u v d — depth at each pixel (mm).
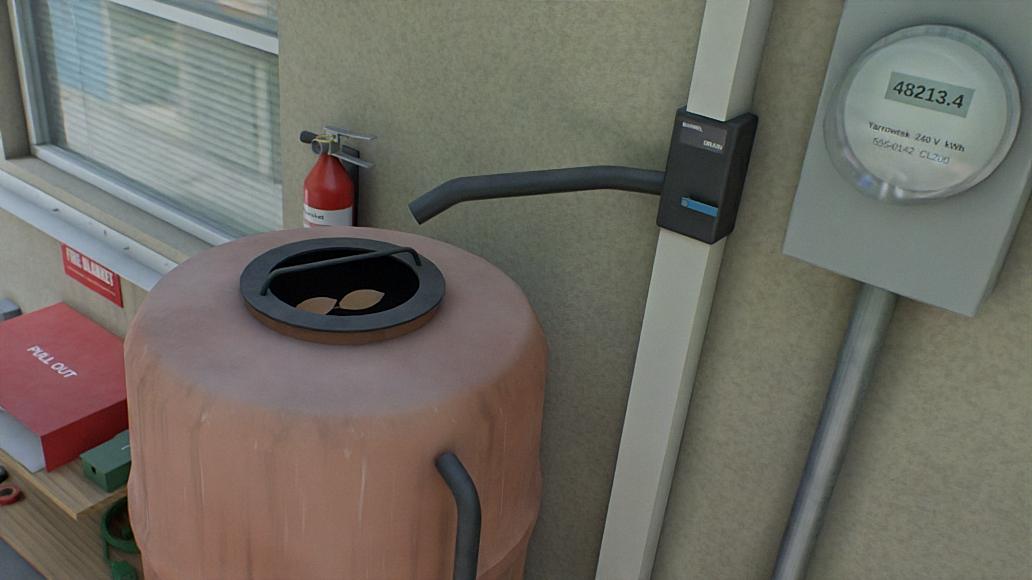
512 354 1158
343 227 1447
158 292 1213
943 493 1163
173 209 2179
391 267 1305
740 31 1055
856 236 1030
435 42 1421
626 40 1222
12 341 2316
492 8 1336
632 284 1347
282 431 1015
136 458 1168
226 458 1032
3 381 2164
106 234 2236
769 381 1261
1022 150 902
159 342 1107
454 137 1461
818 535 1295
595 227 1353
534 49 1315
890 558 1238
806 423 1248
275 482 1032
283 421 1015
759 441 1303
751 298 1236
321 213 1582
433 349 1139
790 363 1233
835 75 986
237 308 1179
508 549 1232
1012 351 1056
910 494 1190
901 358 1138
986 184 931
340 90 1583
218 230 2100
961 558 1177
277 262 1248
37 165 2430
